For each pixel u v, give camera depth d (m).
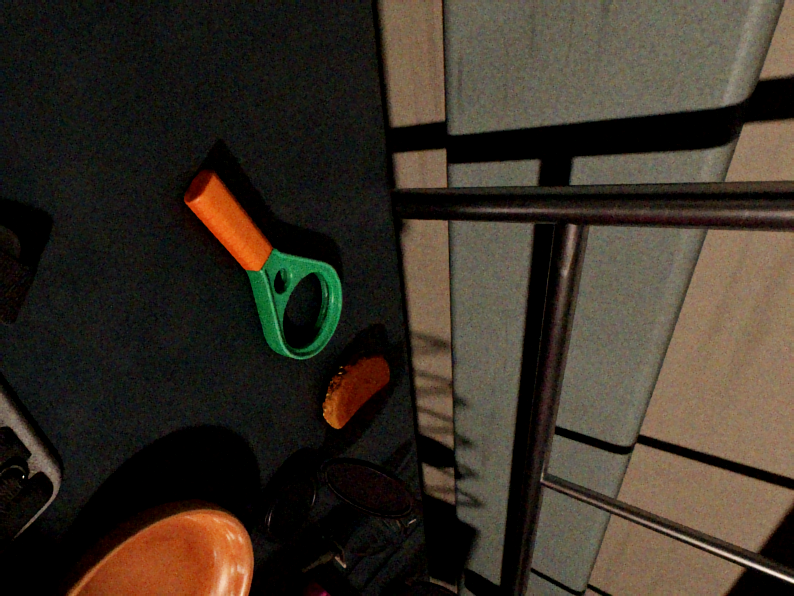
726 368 0.356
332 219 0.272
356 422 0.330
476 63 0.335
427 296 0.525
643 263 0.335
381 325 0.341
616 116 0.297
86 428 0.215
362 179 0.277
